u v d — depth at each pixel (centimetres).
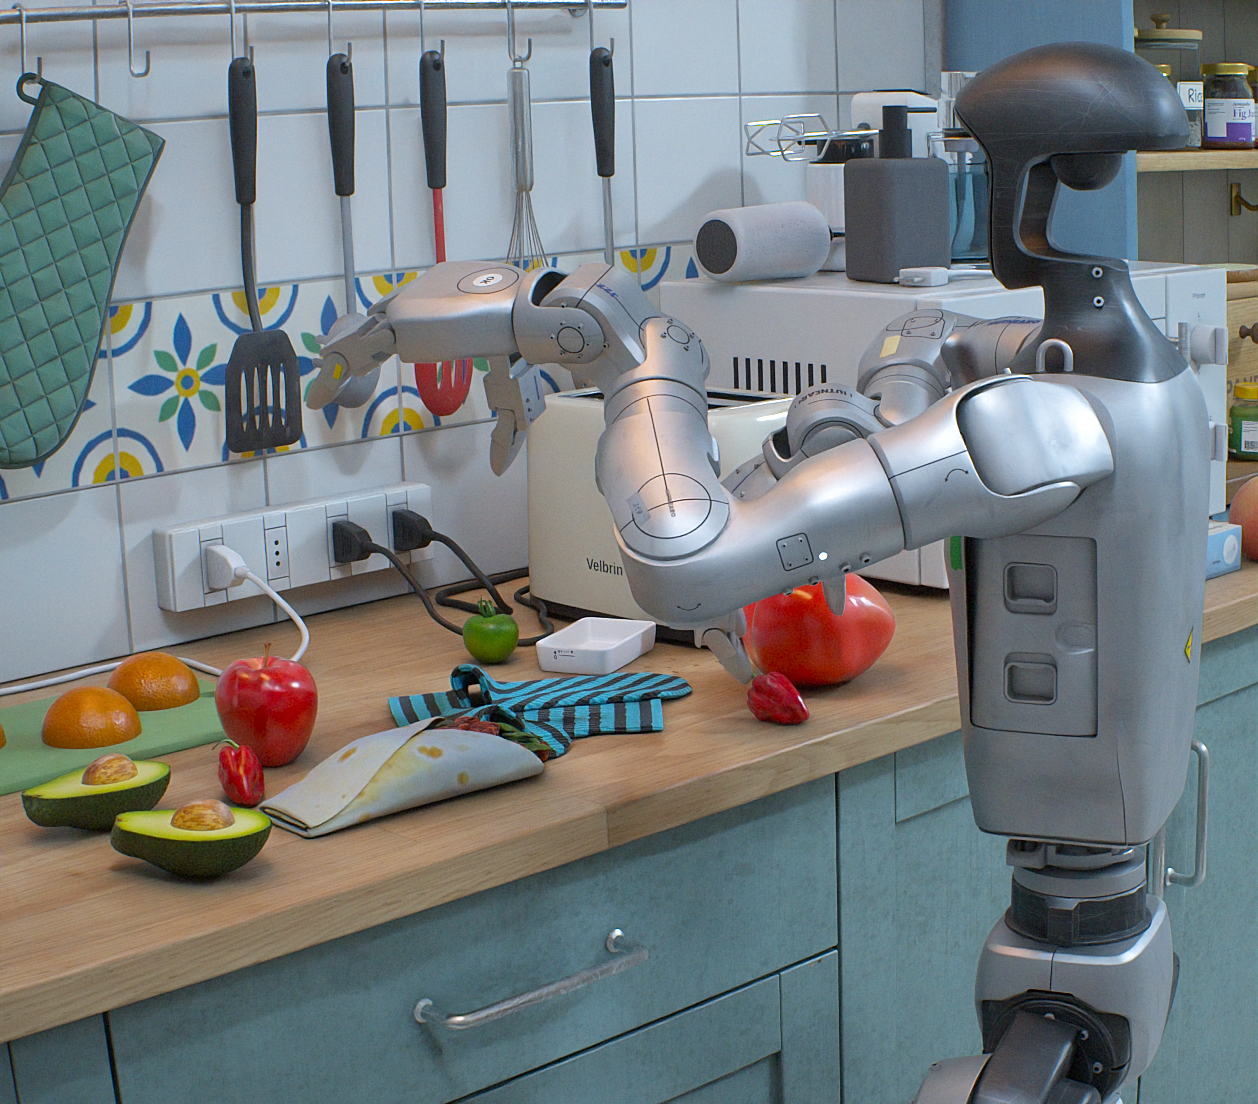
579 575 186.4
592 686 166.2
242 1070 123.4
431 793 138.6
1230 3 285.1
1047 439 118.5
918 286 197.3
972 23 242.1
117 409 176.7
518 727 147.9
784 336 199.8
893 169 197.7
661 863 146.3
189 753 152.2
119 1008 116.8
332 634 186.9
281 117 184.4
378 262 194.2
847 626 161.7
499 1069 138.0
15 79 165.2
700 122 220.2
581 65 207.9
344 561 190.0
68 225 163.7
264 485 188.6
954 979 172.5
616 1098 146.1
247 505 187.6
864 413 146.0
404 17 192.1
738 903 152.2
